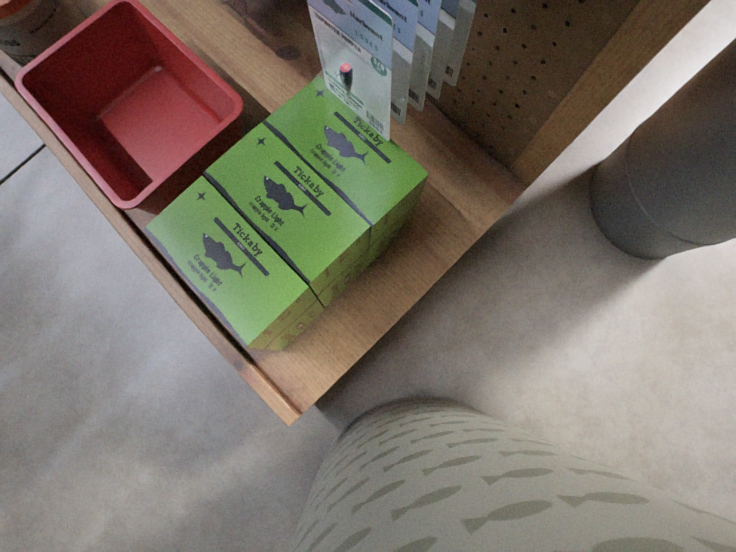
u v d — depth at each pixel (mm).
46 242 666
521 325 648
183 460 607
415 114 580
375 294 534
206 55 597
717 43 751
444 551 141
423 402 545
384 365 636
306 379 514
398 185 380
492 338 644
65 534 584
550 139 456
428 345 642
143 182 556
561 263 667
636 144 550
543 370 636
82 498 594
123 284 655
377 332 525
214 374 631
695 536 121
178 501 596
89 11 613
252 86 587
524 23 366
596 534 124
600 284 661
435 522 167
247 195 377
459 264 665
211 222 372
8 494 593
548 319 650
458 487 197
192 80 529
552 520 140
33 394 621
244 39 602
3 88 567
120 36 519
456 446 276
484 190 561
